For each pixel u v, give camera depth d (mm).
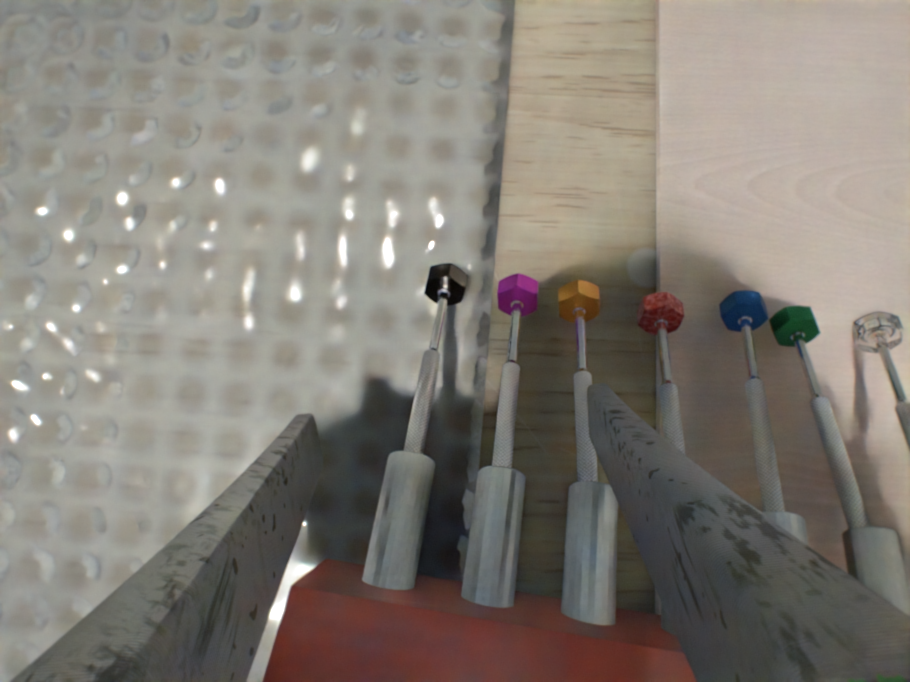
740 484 153
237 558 75
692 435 154
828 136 161
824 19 164
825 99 162
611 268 160
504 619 93
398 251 159
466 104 162
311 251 158
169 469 153
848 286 158
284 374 155
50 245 157
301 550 152
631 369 158
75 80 160
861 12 165
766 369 156
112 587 150
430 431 155
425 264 159
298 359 156
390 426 155
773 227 159
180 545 72
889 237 159
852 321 157
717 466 153
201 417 154
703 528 64
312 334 156
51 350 154
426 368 130
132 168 159
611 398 106
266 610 82
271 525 88
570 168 162
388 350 156
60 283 156
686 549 65
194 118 160
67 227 157
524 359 157
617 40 165
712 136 160
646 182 162
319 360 156
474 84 163
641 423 93
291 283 157
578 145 162
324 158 160
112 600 62
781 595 52
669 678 87
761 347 156
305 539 152
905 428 130
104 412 153
